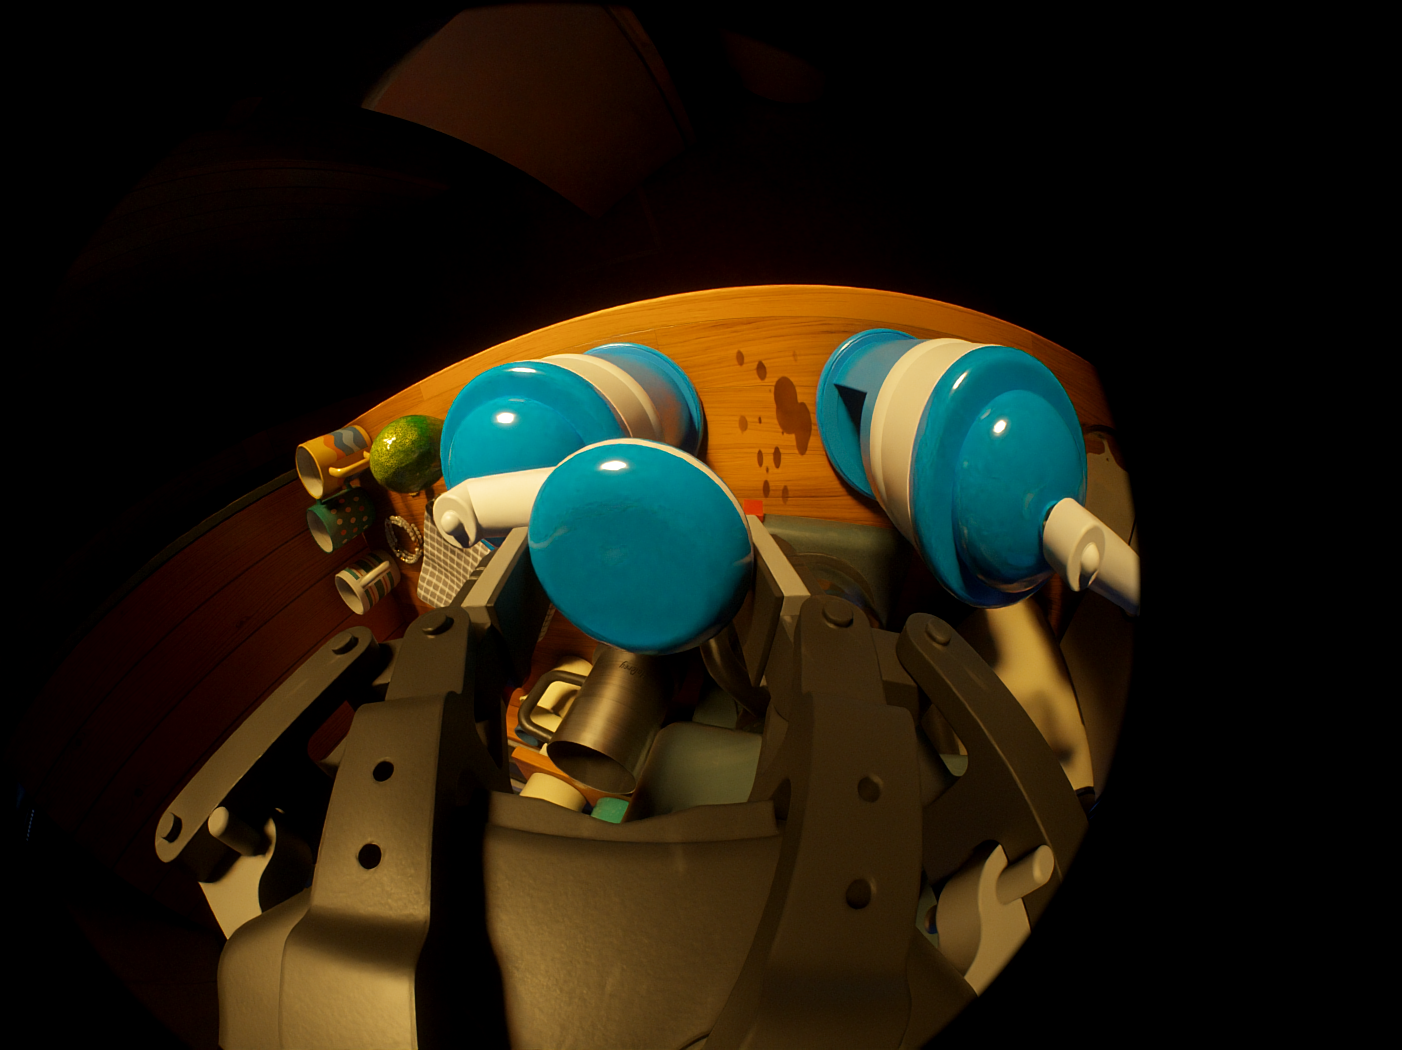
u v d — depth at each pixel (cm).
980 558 5.9
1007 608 11.4
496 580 6.9
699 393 22.5
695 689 40.2
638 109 24.1
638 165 45.9
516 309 100.5
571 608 7.6
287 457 72.7
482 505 11.8
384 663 5.9
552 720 46.3
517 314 101.6
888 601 19.2
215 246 37.3
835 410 17.1
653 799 10.1
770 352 18.0
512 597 7.0
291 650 48.8
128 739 21.3
